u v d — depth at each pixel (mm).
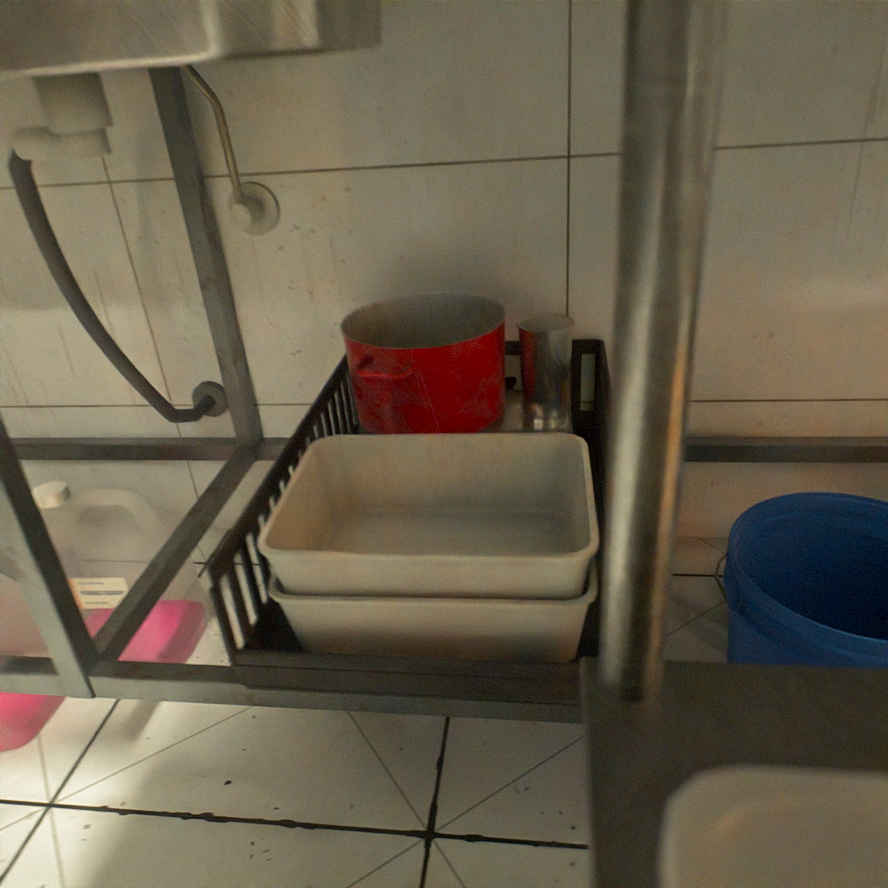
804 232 960
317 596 676
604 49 888
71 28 525
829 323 1014
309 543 776
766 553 904
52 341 1184
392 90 939
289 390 1173
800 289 997
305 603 674
